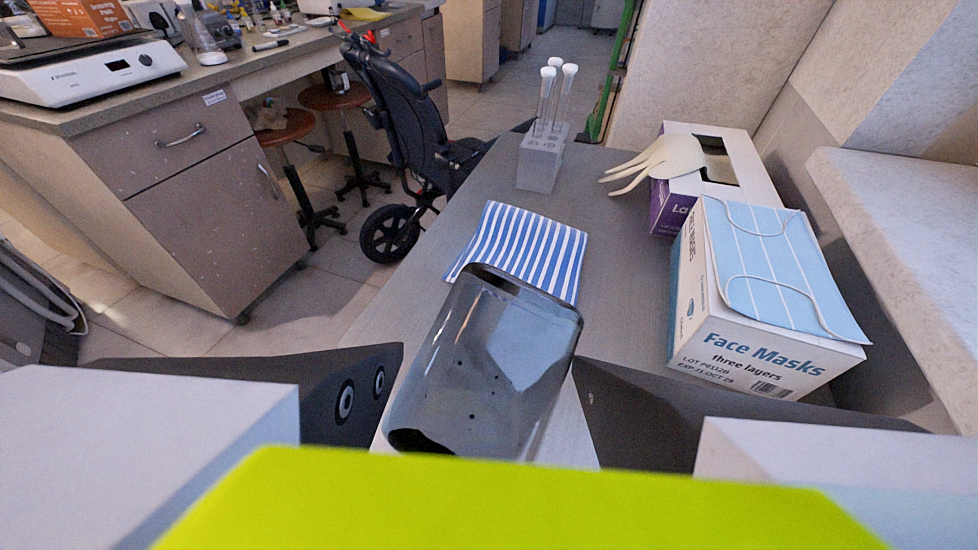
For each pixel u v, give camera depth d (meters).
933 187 0.340
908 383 0.259
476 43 3.000
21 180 1.100
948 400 0.210
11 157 0.960
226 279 1.211
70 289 1.525
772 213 0.349
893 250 0.276
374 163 2.331
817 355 0.247
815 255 0.305
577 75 3.697
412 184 2.140
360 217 1.898
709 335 0.274
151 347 1.313
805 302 0.267
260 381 0.050
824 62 0.485
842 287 0.345
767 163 0.568
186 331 1.364
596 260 0.425
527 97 3.225
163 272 1.180
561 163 0.599
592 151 0.631
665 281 0.400
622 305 0.374
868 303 0.311
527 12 3.896
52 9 0.804
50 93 0.749
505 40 4.009
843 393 0.311
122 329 1.372
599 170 0.582
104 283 1.550
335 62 1.456
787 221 0.340
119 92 0.864
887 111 0.369
